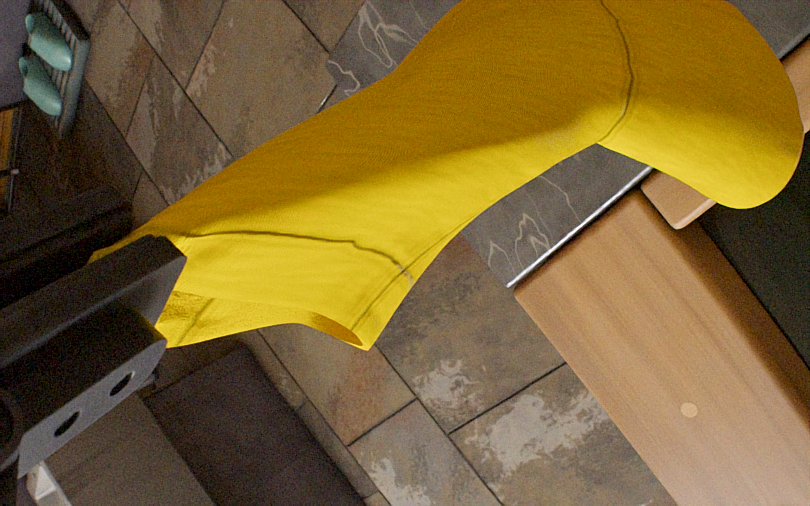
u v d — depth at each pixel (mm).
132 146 1855
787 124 265
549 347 1187
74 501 1331
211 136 1594
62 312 82
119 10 1668
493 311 1240
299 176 127
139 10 1608
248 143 1513
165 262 100
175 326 133
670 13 260
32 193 2524
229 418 1688
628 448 1153
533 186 499
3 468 68
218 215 116
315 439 1791
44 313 81
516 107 175
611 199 463
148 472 1461
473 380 1335
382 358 1489
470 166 158
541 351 1202
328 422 1720
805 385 438
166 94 1656
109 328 95
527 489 1352
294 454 1729
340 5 1202
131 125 1820
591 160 461
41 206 2501
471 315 1277
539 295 531
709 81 236
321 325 200
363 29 544
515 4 237
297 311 189
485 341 1278
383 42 536
